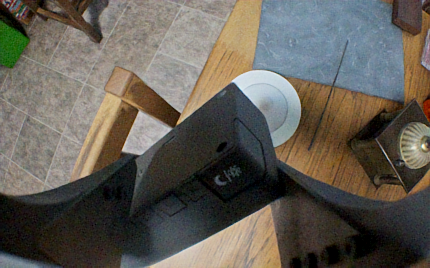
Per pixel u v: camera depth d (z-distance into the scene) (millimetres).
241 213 122
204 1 1268
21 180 1191
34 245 52
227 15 1261
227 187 115
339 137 460
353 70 465
